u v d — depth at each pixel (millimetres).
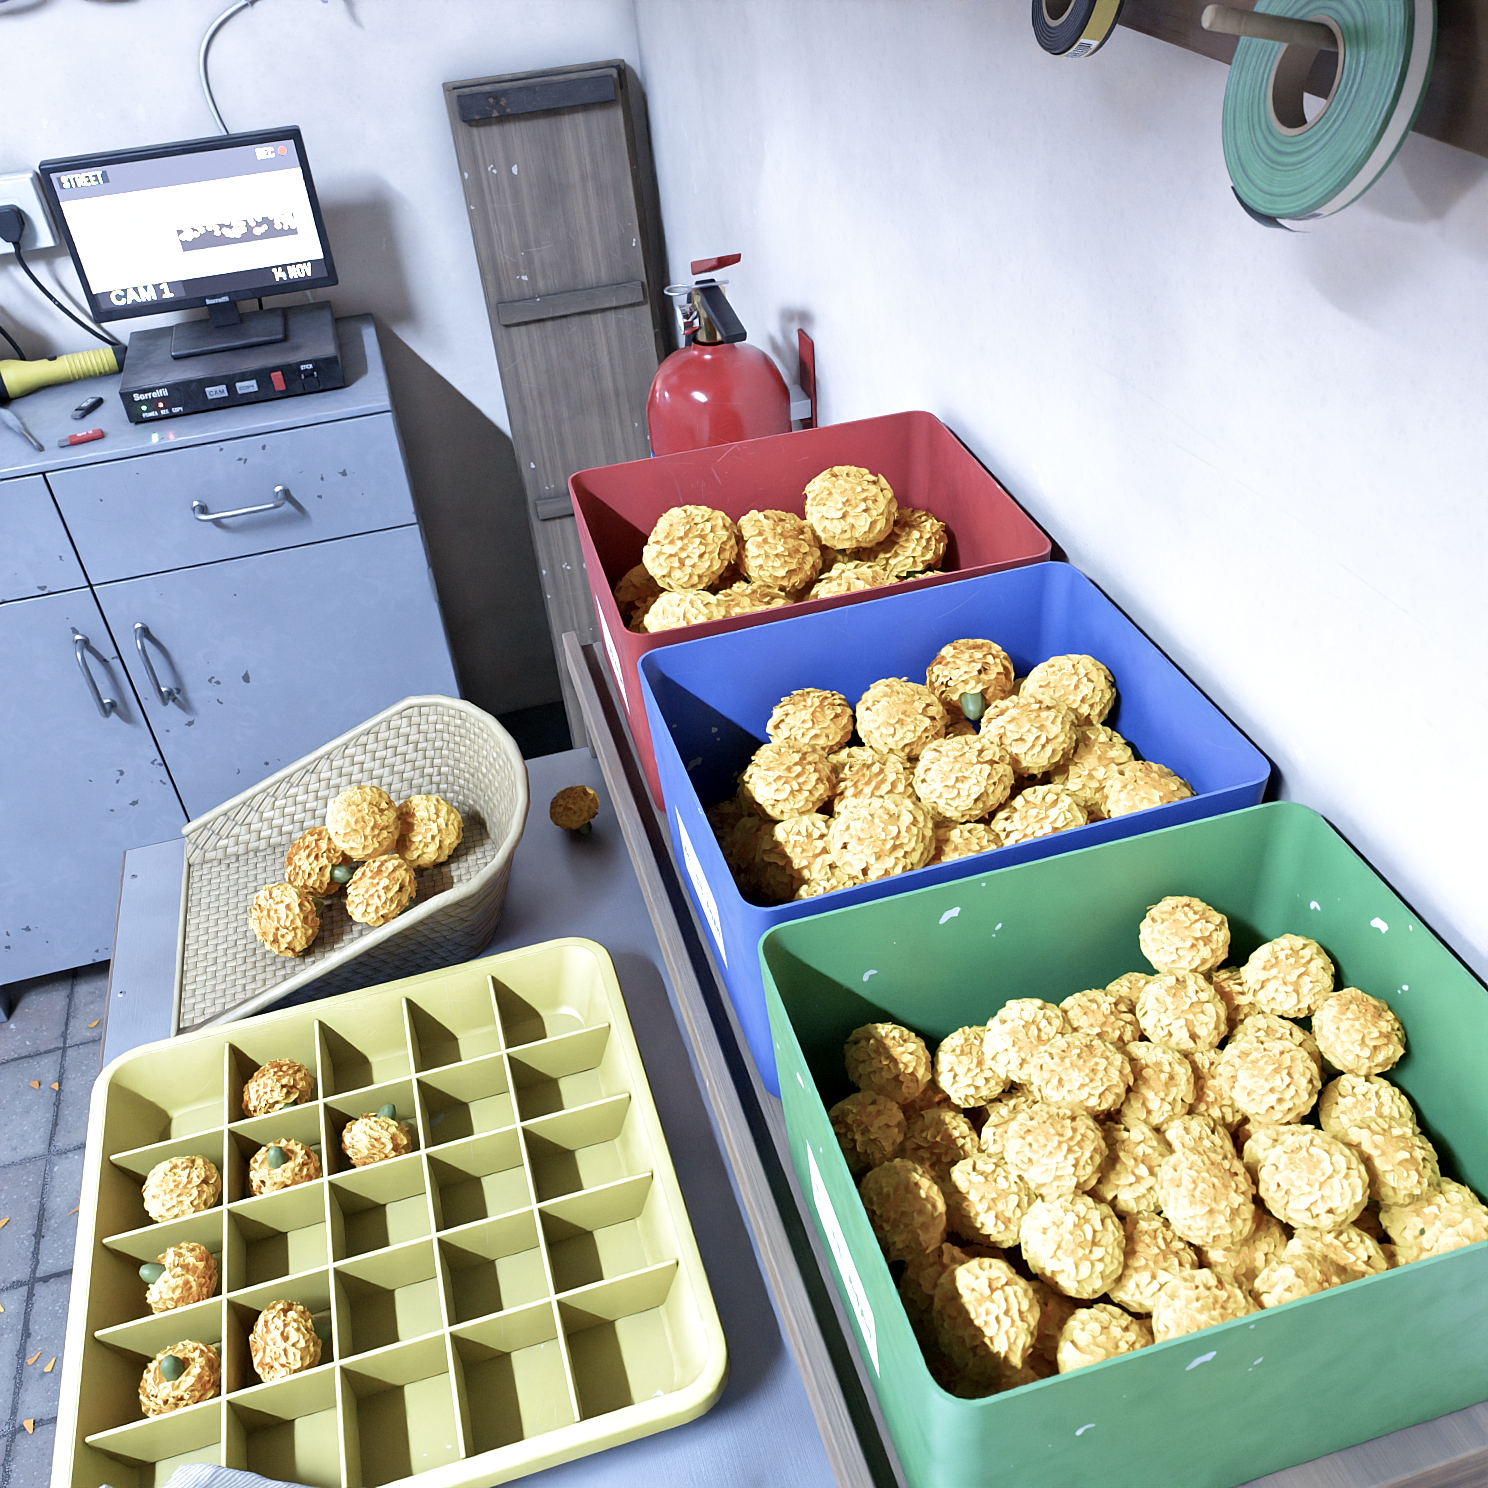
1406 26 461
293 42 1741
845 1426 600
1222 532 731
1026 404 929
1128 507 824
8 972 2037
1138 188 735
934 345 1065
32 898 1975
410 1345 728
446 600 2253
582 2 1804
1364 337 589
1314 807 705
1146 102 709
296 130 1660
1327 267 602
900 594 863
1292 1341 500
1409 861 640
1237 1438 546
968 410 1028
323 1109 852
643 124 1912
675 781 783
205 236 1698
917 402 1129
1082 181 790
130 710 1847
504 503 2182
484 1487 673
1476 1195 613
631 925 1016
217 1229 808
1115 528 846
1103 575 875
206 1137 845
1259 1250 580
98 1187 813
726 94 1480
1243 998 674
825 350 1341
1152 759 824
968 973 695
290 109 1783
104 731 1854
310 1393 727
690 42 1578
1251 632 725
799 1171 693
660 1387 738
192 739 1898
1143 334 763
